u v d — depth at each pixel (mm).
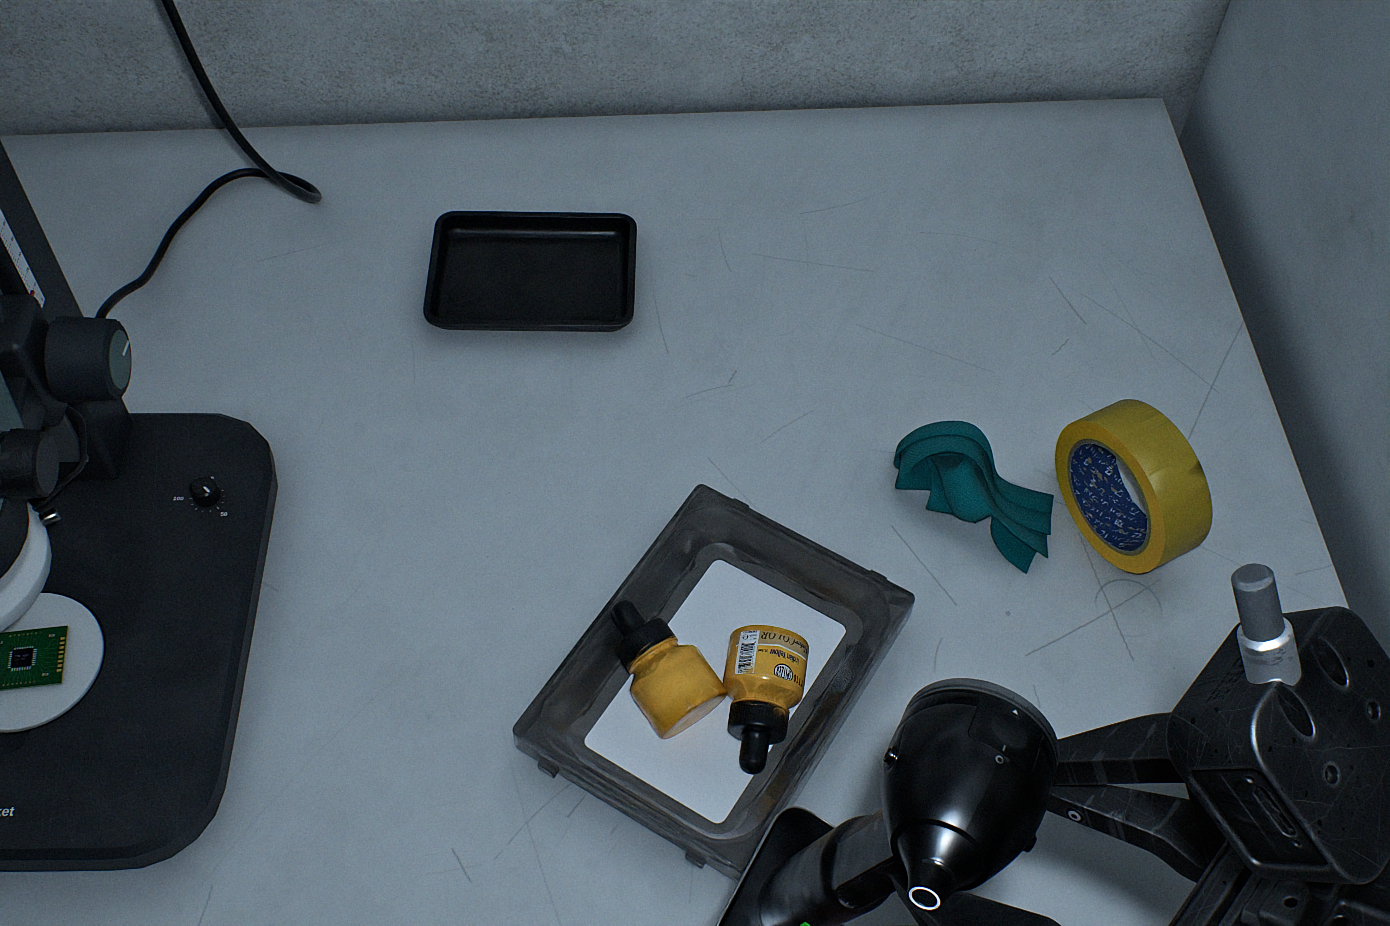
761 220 1206
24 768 892
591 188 1224
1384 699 329
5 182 833
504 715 952
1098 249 1195
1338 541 1077
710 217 1207
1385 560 1013
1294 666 315
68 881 886
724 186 1228
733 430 1085
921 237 1199
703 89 1265
